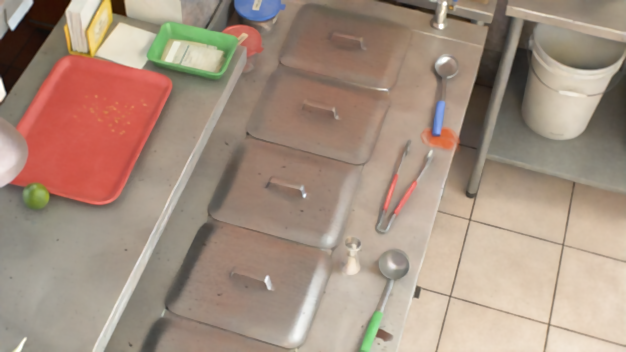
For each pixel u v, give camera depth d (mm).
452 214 3489
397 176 2420
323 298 2222
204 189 2401
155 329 2151
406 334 3183
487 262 3367
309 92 2599
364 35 2742
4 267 2003
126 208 2106
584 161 3346
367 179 2439
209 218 2348
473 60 2712
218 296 2202
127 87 2320
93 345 1901
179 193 2184
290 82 2620
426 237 2336
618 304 3282
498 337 3188
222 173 2434
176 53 2393
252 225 2333
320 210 2361
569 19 2799
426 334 3185
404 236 2336
